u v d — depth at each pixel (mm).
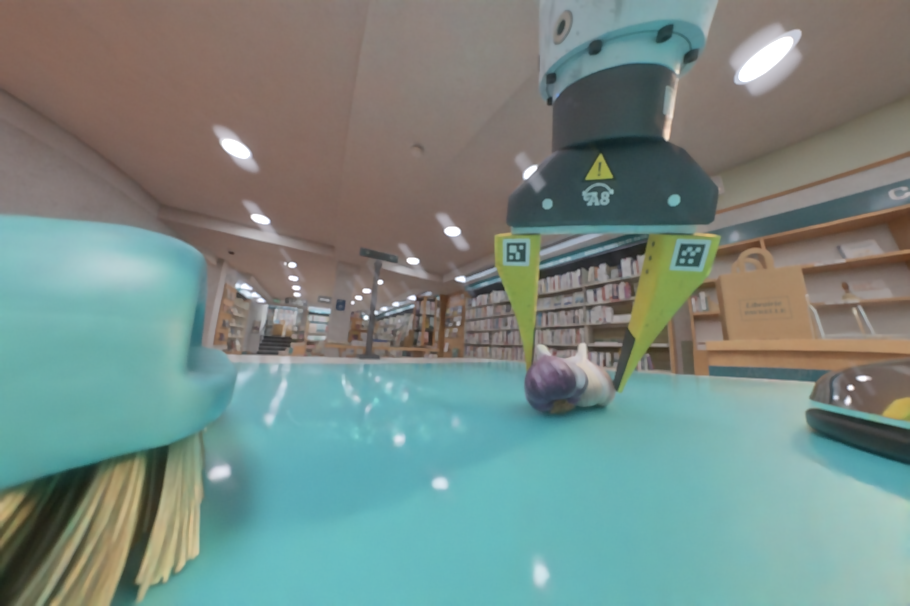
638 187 103
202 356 75
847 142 1422
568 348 3182
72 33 955
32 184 1315
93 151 1534
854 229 1350
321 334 6950
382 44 877
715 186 93
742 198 1853
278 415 126
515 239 142
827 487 64
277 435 99
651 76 80
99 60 1024
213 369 51
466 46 890
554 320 3193
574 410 172
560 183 115
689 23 68
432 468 84
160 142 1455
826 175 1468
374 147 1468
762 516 52
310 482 67
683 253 113
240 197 2200
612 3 69
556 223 124
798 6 974
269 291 7115
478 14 774
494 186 2083
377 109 1195
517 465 88
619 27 71
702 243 107
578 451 101
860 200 1240
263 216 2601
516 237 141
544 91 117
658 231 120
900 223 1220
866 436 87
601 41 77
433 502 64
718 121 1517
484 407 177
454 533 52
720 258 1959
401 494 67
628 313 2607
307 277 5345
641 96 83
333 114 1366
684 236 110
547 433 124
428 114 1232
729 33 1048
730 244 1749
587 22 75
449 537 51
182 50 959
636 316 146
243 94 1175
